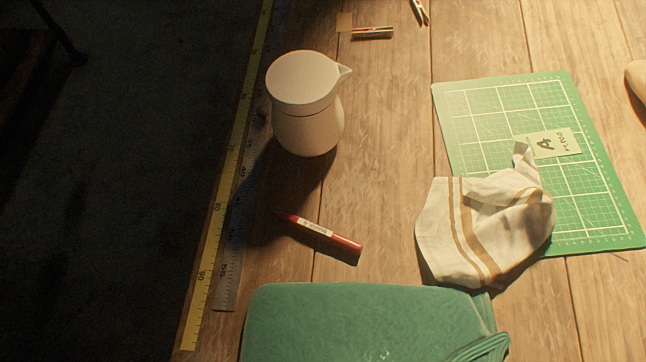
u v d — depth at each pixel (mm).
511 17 755
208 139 1764
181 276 1491
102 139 1797
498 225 541
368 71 716
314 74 547
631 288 523
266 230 589
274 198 612
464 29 748
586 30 730
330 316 515
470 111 660
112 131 1814
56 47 2082
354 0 801
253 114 684
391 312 513
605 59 697
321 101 532
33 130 1843
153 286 1480
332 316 515
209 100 1864
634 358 486
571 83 674
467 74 700
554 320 511
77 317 1444
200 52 2007
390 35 752
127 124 1828
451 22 758
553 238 556
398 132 653
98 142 1791
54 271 1528
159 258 1528
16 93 1677
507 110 657
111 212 1629
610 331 501
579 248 548
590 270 536
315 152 606
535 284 532
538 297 525
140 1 2208
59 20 2175
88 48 2065
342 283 534
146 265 1518
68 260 1545
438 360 491
